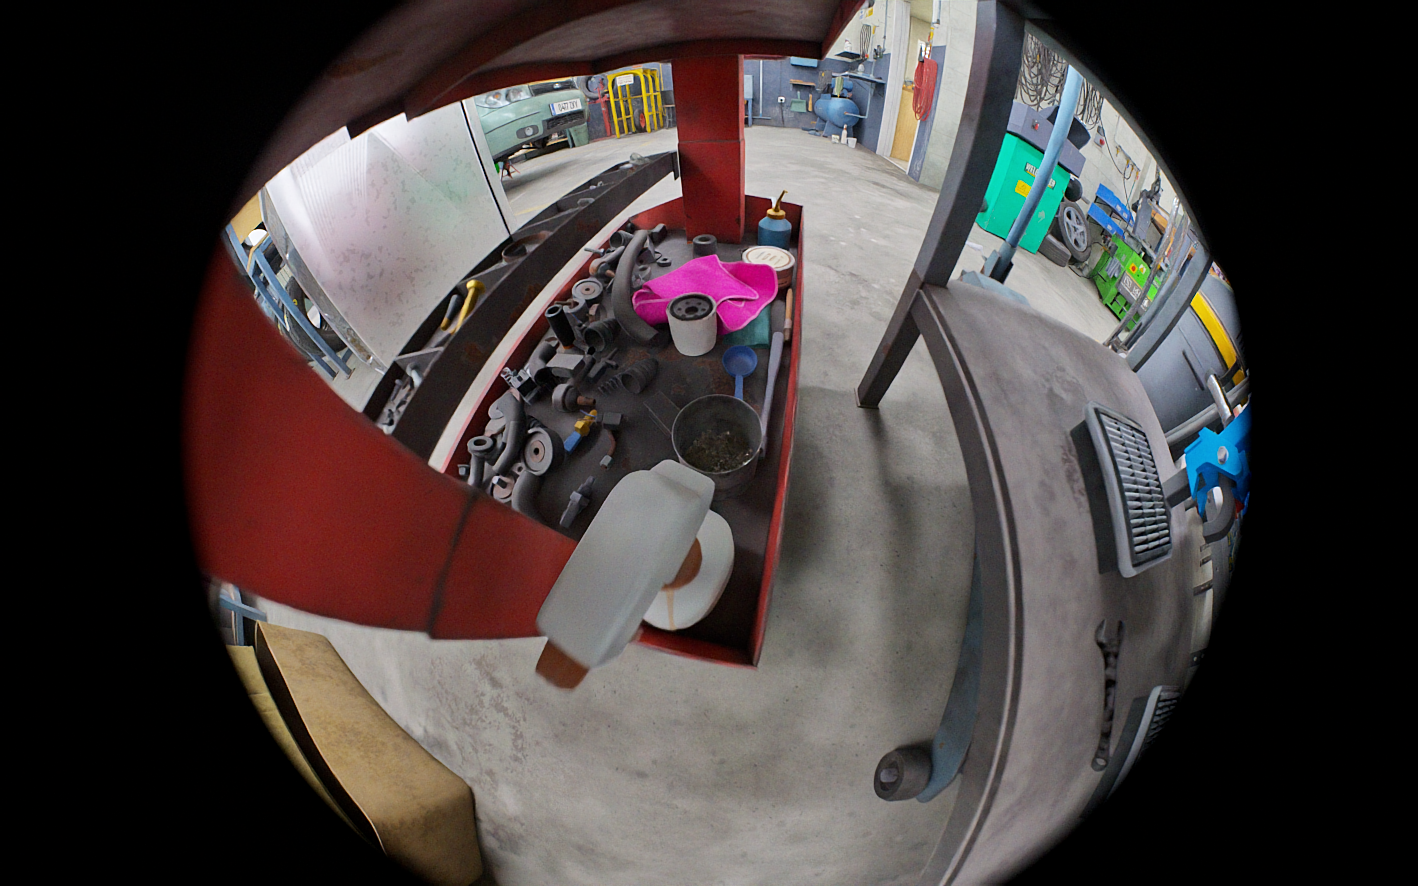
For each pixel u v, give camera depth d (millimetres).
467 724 274
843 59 1935
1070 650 100
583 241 311
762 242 593
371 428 55
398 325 515
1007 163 786
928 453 514
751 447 359
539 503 349
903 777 188
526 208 1433
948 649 336
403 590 63
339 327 546
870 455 519
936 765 189
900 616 378
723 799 245
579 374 422
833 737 292
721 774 272
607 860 150
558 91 1309
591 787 247
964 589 382
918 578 405
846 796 227
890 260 873
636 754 289
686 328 403
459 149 428
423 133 297
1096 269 1139
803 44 219
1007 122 109
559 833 175
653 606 152
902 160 2248
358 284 357
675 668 364
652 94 2615
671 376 440
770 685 346
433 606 76
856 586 411
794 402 303
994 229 1162
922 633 358
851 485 494
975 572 349
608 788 250
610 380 426
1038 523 164
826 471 509
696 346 433
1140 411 208
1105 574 120
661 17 127
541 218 366
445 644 350
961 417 256
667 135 2669
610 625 73
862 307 729
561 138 3011
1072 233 1097
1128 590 98
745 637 271
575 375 404
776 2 91
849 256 871
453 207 523
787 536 458
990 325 283
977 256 979
